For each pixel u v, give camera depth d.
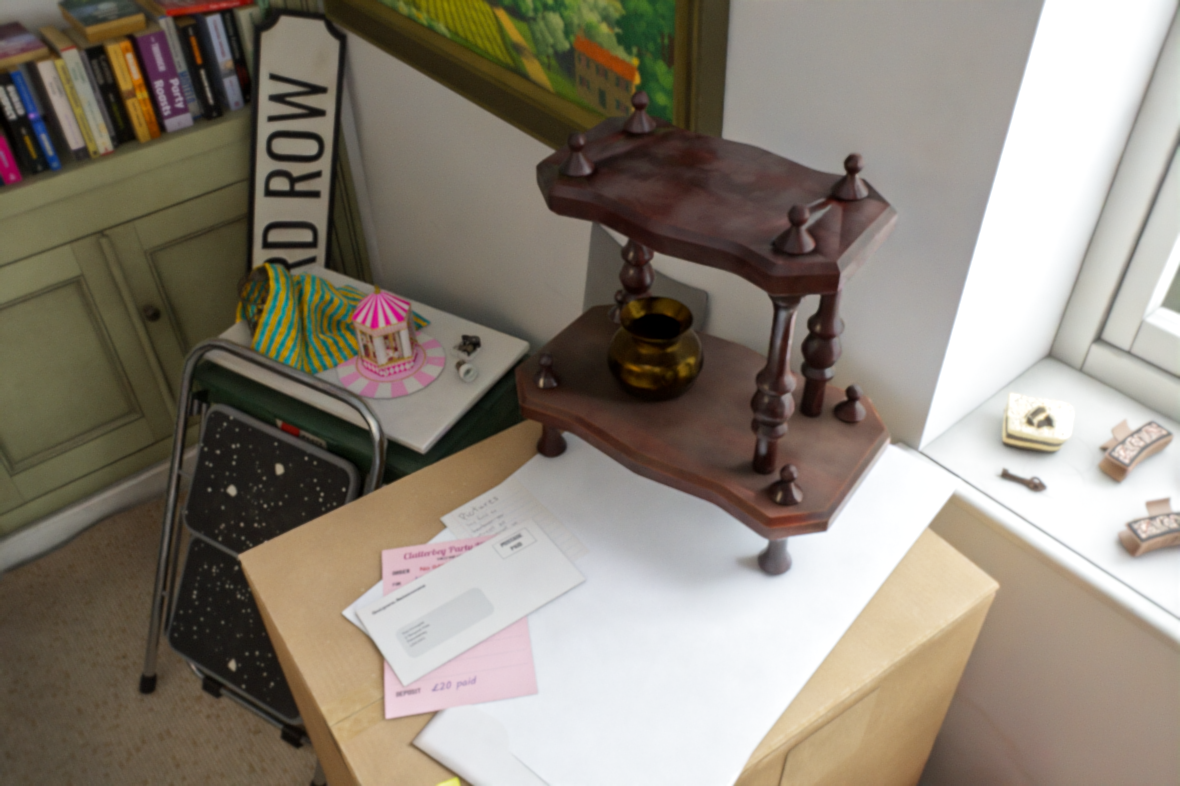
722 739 0.925
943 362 1.184
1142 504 1.201
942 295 1.141
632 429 1.082
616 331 1.215
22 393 2.085
